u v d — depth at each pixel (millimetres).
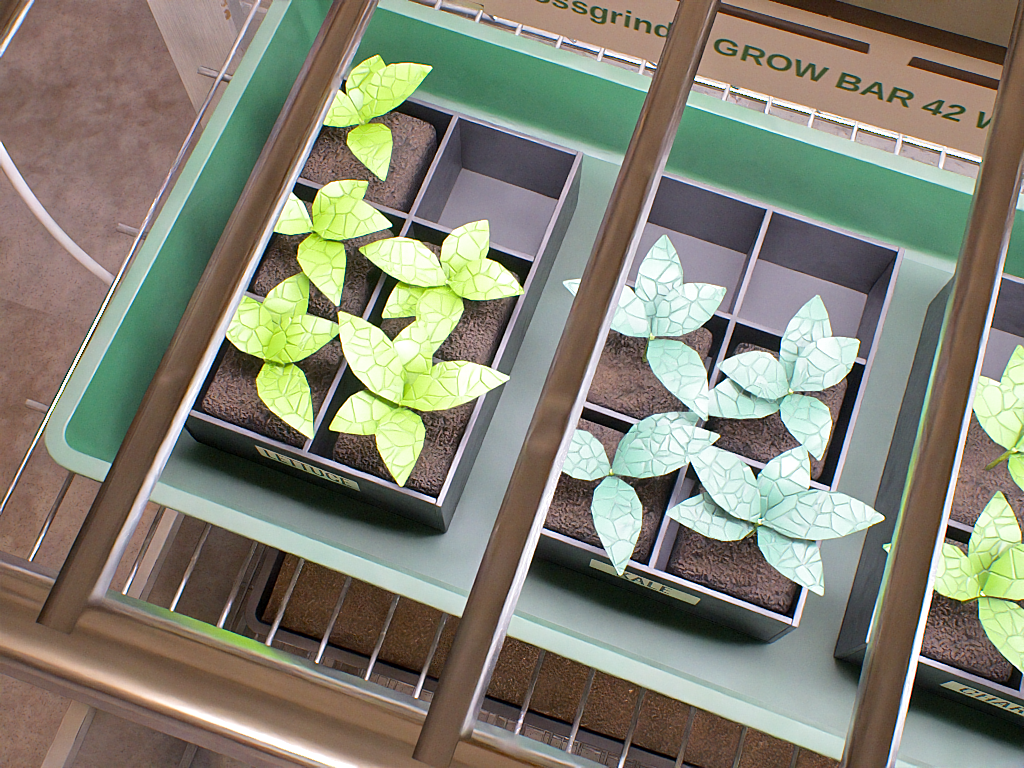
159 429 75
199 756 1573
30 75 1940
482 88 621
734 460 483
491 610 71
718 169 610
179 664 71
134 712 72
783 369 513
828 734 473
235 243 80
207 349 78
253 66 580
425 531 557
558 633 486
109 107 1920
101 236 1839
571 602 546
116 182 1872
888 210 591
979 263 80
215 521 501
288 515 559
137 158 1887
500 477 567
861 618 510
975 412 488
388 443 489
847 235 555
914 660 72
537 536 74
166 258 554
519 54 587
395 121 582
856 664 534
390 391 502
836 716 529
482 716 1593
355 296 549
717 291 507
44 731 1582
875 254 561
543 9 234
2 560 75
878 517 475
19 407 1740
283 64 607
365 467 522
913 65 215
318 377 535
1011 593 475
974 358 77
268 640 543
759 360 506
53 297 1802
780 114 751
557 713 950
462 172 621
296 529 556
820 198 601
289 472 558
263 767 71
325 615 976
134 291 538
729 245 603
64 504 1690
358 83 554
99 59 1952
